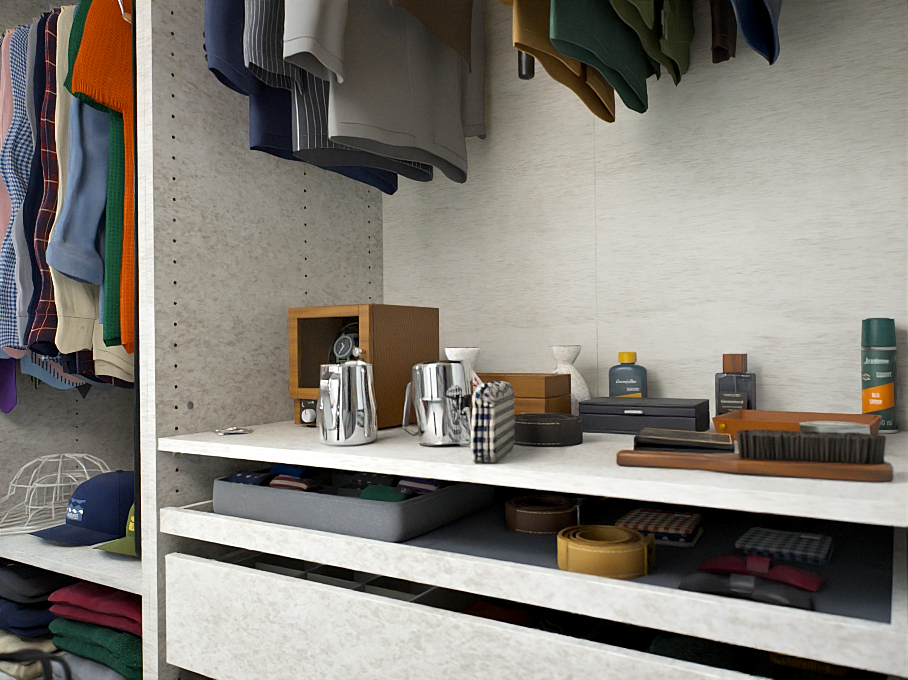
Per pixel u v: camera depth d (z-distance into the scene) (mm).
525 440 942
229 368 1198
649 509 1010
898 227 1063
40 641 1374
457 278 1461
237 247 1216
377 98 1093
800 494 627
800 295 1132
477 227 1437
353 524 956
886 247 1071
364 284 1504
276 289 1291
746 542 870
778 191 1148
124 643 1186
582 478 728
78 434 1749
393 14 1142
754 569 770
